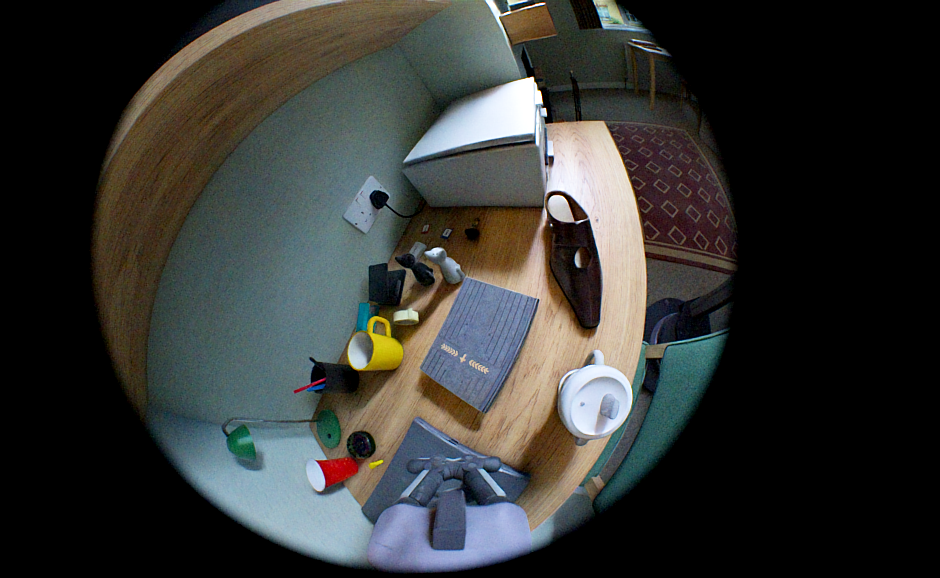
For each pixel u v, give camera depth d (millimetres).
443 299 374
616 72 743
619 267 190
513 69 349
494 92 381
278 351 327
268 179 280
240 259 262
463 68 418
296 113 281
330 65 253
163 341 122
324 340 420
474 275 360
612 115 900
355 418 319
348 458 246
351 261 458
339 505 144
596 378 98
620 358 134
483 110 345
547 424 150
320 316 408
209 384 187
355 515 127
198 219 189
